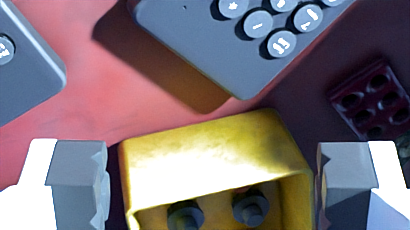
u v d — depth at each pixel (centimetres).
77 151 17.1
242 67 46.3
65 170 16.6
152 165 47.0
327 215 16.4
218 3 43.4
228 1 43.4
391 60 50.1
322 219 16.9
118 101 48.0
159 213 53.1
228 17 43.9
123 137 49.6
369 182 16.2
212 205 53.6
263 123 48.7
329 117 51.8
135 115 48.8
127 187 45.9
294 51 46.6
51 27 44.3
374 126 51.9
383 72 49.5
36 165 16.7
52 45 44.9
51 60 43.7
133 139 49.0
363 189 16.0
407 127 52.5
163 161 47.2
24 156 49.0
